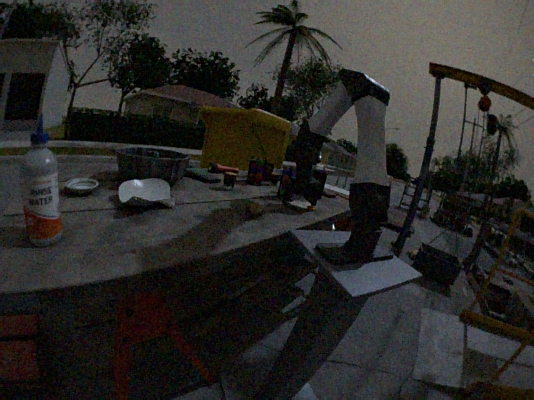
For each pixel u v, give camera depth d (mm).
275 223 531
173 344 523
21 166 133
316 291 440
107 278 193
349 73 421
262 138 1936
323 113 550
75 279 161
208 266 327
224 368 702
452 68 1605
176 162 579
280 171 1469
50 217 181
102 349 375
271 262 1234
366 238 369
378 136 380
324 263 344
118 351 265
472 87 1510
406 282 317
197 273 312
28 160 139
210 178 787
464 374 487
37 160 151
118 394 268
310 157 640
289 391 491
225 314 740
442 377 554
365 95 389
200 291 798
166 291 730
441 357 715
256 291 934
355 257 367
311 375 480
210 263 328
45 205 170
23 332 248
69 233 231
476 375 427
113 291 200
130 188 444
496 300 1591
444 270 1720
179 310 656
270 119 1914
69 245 207
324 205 856
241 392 591
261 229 473
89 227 272
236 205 600
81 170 528
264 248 442
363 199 369
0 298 62
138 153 671
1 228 132
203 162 2322
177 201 515
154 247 293
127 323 274
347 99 478
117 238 278
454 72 1608
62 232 217
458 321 1006
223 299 791
